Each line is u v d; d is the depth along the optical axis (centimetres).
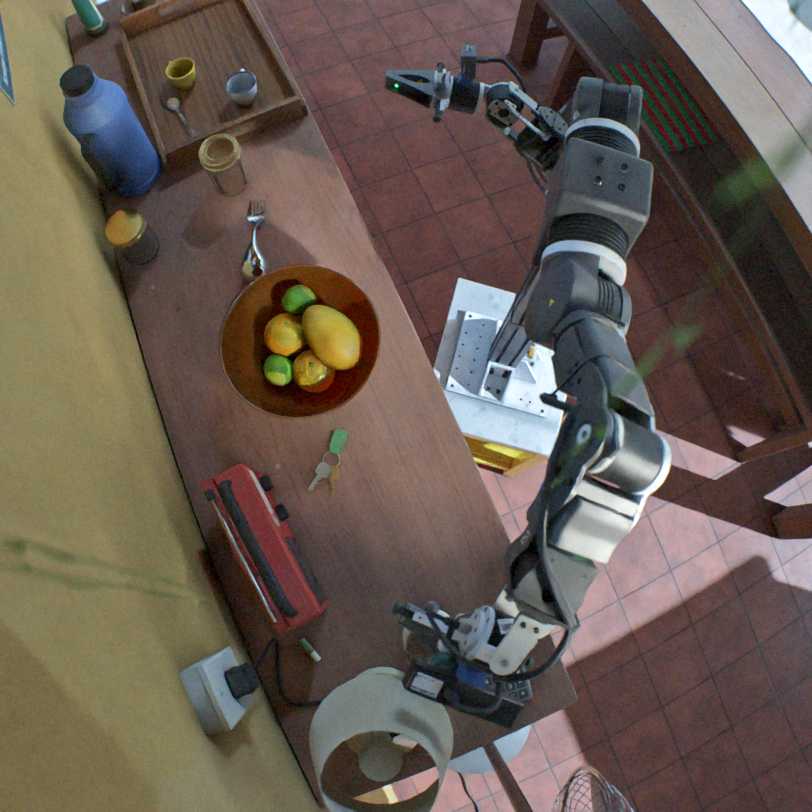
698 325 190.9
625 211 63.2
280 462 95.1
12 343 53.1
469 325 139.5
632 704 161.0
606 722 159.8
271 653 87.7
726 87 126.3
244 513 80.5
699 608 167.9
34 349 57.8
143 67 115.3
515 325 107.0
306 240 104.6
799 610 166.5
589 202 63.7
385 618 89.1
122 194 106.2
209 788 52.4
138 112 112.7
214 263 103.6
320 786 52.8
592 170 64.1
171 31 117.9
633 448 47.7
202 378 98.4
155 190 107.6
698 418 183.0
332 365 90.6
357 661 87.4
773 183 121.5
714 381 186.1
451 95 87.5
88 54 117.7
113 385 79.7
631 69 164.0
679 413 183.4
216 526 92.5
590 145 65.1
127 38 117.9
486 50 220.2
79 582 48.6
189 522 89.5
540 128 91.7
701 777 154.1
